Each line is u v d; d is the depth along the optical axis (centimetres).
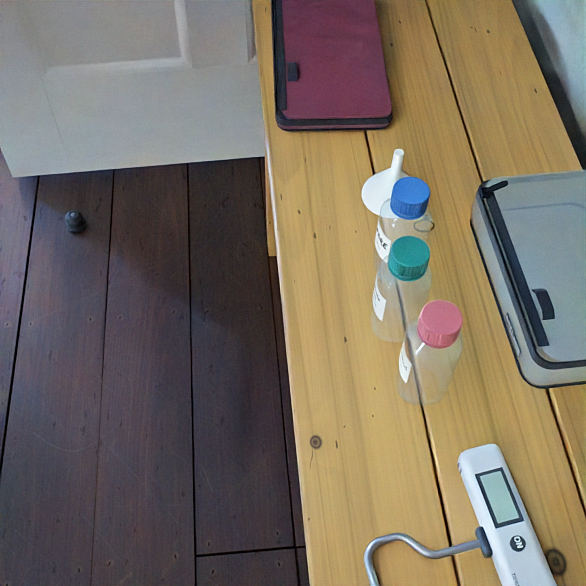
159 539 106.1
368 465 60.0
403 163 78.5
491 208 68.4
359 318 67.8
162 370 121.2
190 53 124.3
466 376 64.6
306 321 67.5
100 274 131.7
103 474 111.4
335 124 79.9
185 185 143.6
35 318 126.5
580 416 62.6
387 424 62.0
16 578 103.0
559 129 81.6
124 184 143.5
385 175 73.2
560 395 63.6
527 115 82.7
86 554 104.9
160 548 105.4
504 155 79.3
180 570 103.8
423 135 80.8
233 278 131.4
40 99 128.0
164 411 117.2
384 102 80.3
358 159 78.8
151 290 129.9
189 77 128.2
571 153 79.6
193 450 115.1
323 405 62.9
